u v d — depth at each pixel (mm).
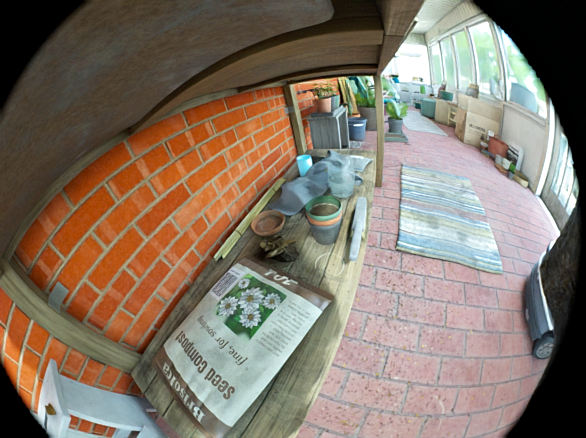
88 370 233
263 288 414
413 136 1696
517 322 218
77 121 58
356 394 380
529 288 215
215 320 372
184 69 101
